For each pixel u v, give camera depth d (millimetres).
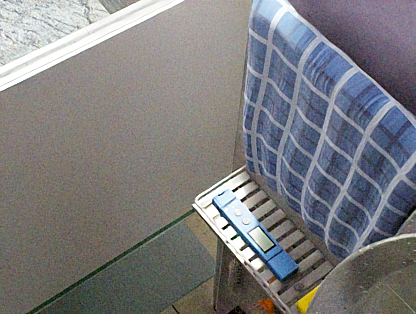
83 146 1177
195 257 2188
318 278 991
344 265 409
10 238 1237
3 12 1924
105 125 1173
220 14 1155
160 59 1139
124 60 1085
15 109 1013
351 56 735
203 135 1402
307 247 1016
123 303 2102
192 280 2147
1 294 1353
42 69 990
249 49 759
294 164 801
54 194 1224
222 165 1550
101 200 1336
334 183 757
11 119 1022
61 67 1009
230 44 1234
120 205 1394
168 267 2168
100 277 2144
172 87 1216
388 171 668
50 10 1934
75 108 1093
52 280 1438
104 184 1302
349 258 405
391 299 421
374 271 413
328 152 729
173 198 1515
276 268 980
